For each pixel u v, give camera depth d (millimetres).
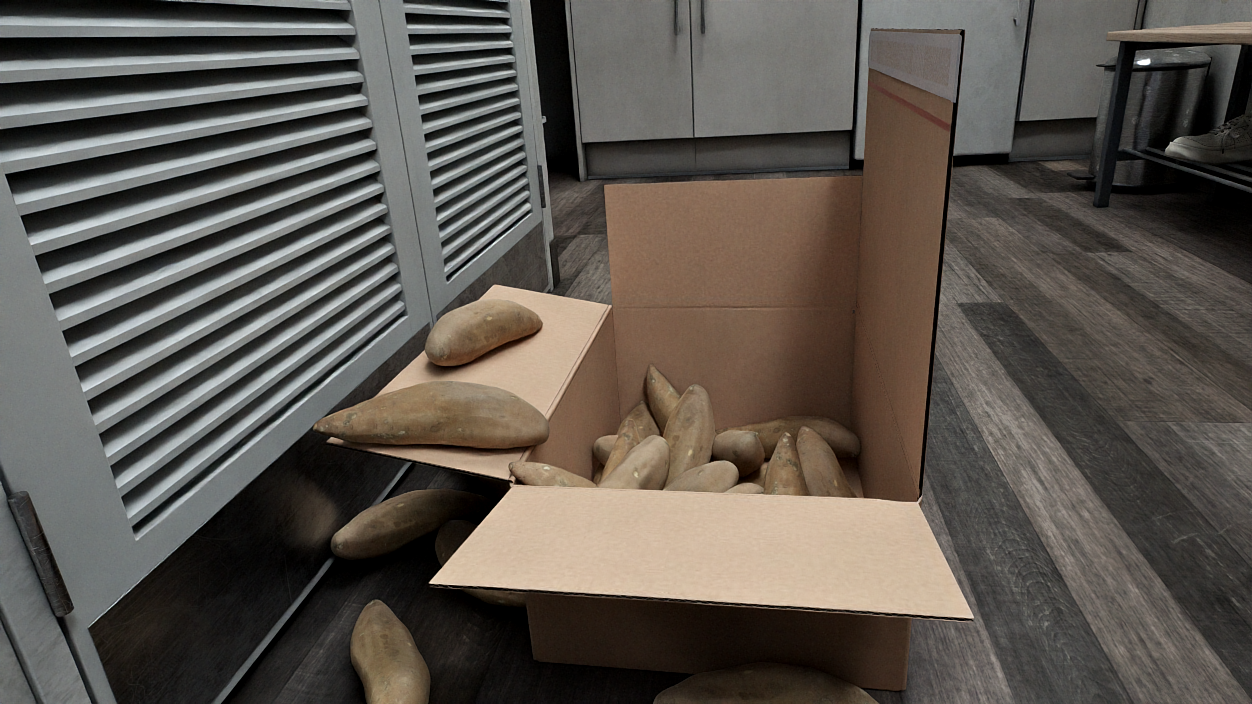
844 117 2888
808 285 1002
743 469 837
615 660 698
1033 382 1187
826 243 978
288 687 708
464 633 757
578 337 942
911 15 2730
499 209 1437
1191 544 815
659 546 526
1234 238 1815
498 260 1403
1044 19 2677
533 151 1630
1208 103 2263
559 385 818
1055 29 2683
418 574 847
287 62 780
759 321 1031
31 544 497
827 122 2903
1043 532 847
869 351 871
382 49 972
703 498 606
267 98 776
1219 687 646
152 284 606
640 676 692
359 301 939
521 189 1593
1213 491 899
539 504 605
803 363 1043
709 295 1029
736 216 984
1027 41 2726
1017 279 1644
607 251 2079
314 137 826
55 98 534
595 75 2966
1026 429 1056
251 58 725
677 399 1027
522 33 1556
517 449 693
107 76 593
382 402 657
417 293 1068
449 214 1189
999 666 679
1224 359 1221
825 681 619
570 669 705
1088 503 891
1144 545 818
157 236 617
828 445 894
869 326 872
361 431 648
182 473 639
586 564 503
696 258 1013
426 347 792
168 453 622
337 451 862
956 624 728
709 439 869
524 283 1561
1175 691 645
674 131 2999
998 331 1384
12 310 491
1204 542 817
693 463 851
